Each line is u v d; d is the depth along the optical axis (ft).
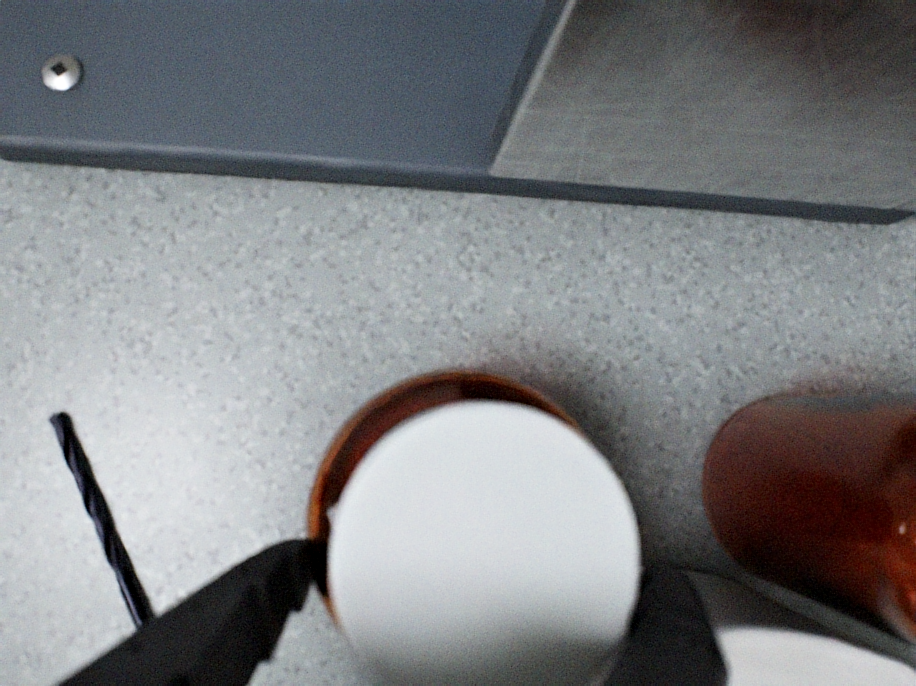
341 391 0.579
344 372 0.582
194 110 0.550
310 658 0.548
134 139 0.542
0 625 0.524
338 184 0.603
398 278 0.598
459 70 0.582
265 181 0.596
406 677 0.258
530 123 0.458
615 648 0.418
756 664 0.413
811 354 0.634
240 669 0.296
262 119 0.556
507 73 0.587
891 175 0.524
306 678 0.545
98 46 0.548
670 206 0.626
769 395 0.624
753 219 0.646
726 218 0.642
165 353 0.566
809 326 0.638
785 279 0.641
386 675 0.257
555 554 0.271
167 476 0.554
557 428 0.278
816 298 0.642
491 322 0.602
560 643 0.266
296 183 0.599
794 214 0.635
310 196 0.599
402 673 0.258
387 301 0.594
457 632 0.263
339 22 0.575
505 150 0.510
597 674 0.402
